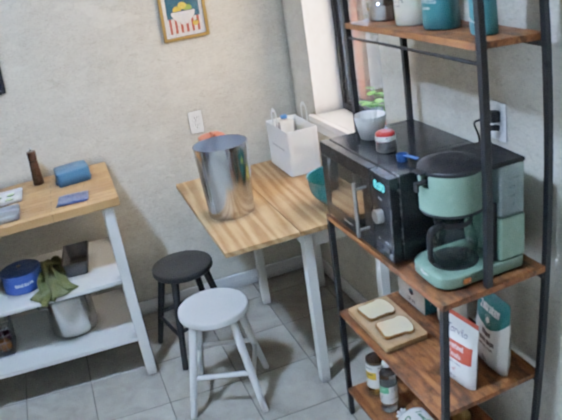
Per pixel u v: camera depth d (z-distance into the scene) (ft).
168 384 9.541
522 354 6.614
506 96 5.854
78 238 10.726
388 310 7.413
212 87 10.779
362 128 6.667
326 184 7.106
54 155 10.162
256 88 11.062
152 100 10.481
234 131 11.159
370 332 7.141
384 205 5.845
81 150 10.302
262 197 9.308
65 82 9.877
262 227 8.333
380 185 5.811
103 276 9.349
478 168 5.163
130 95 10.324
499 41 4.755
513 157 5.255
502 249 5.475
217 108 10.924
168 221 11.225
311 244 8.327
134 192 10.846
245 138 8.776
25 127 9.853
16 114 9.738
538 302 6.148
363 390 8.124
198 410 8.886
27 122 9.842
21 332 10.045
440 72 6.818
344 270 11.205
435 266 5.617
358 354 9.630
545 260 5.567
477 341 5.819
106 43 9.925
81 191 9.052
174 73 10.475
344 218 6.857
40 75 9.697
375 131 6.653
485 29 4.599
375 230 6.174
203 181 8.602
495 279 5.519
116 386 9.628
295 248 12.303
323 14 10.111
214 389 9.300
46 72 9.718
